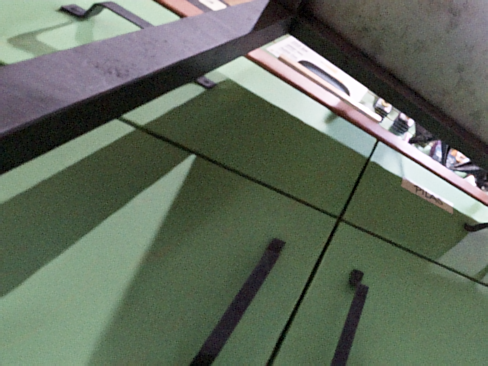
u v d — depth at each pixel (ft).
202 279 0.748
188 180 0.859
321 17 1.324
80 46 0.607
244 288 0.712
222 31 0.894
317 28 1.280
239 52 0.987
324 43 1.293
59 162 0.699
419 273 1.229
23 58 0.769
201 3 1.760
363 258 1.094
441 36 1.376
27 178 0.649
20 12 0.825
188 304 0.704
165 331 0.653
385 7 1.296
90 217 0.679
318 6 1.295
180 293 0.706
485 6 1.291
